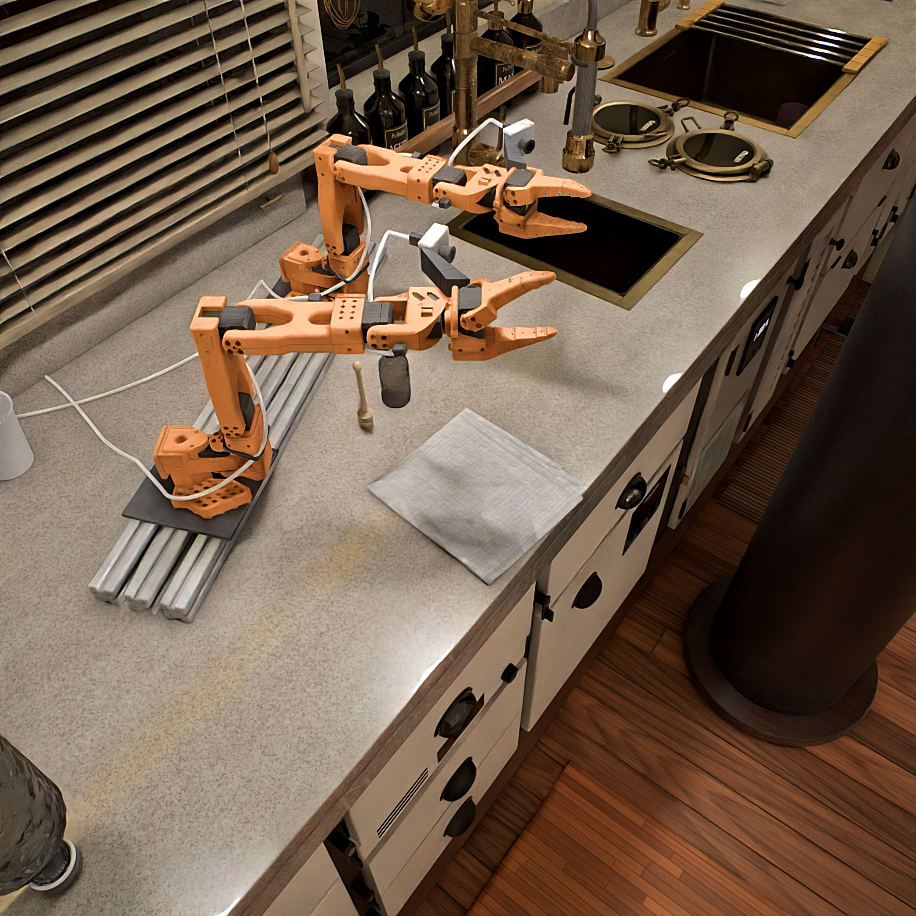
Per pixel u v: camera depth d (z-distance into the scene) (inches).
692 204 53.99
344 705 30.97
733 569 77.30
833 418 46.84
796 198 54.32
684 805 62.90
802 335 75.61
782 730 65.13
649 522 55.61
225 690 31.45
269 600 34.12
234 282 48.99
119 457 39.64
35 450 40.04
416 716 32.67
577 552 42.58
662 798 63.28
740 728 66.40
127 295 45.36
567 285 48.27
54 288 40.71
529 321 46.09
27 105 35.68
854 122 61.37
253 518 37.02
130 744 30.06
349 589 34.42
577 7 71.04
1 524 37.00
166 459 34.29
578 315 46.38
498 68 60.49
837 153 58.27
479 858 60.57
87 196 40.42
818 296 72.35
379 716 30.66
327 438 40.28
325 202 38.62
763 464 85.78
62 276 41.31
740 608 62.84
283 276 44.21
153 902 26.49
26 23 33.84
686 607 74.61
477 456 39.10
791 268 55.16
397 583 34.59
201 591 33.90
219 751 29.84
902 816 62.02
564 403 41.66
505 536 36.00
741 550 78.74
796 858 60.18
